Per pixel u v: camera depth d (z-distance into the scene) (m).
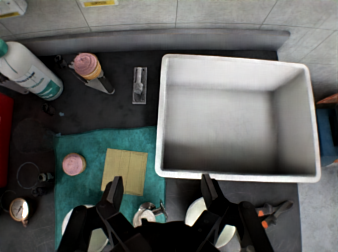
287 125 0.495
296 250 0.478
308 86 0.420
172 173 0.385
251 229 0.125
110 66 0.606
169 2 0.450
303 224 1.302
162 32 0.537
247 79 0.515
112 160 0.534
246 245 0.125
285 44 0.601
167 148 0.541
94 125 0.566
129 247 0.109
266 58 0.602
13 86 0.534
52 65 0.614
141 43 0.579
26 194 0.526
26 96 0.592
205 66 0.467
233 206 0.153
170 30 0.538
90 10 0.466
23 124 0.572
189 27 0.538
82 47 0.587
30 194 0.526
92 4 0.404
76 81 0.598
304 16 0.472
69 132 0.563
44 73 0.486
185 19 0.507
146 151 0.545
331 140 0.920
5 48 0.371
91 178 0.533
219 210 0.143
